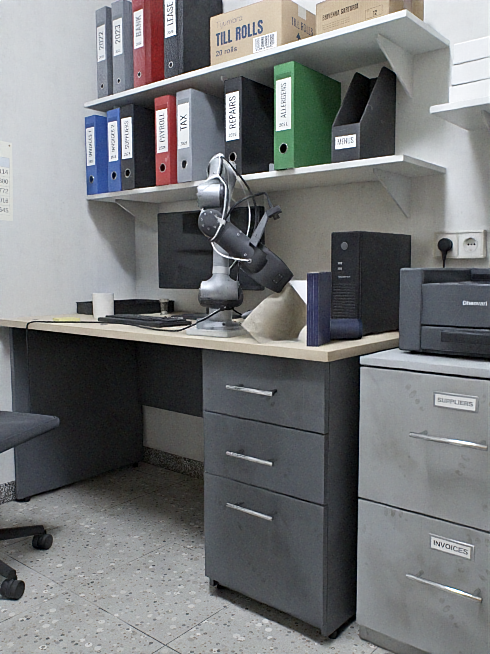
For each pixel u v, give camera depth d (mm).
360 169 1828
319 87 1985
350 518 1570
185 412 2663
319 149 2007
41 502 2453
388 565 1457
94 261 2710
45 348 2477
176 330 1830
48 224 2525
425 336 1452
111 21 2484
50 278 2547
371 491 1471
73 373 2586
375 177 1990
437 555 1375
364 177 1990
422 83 1938
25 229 2448
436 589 1383
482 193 1846
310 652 1490
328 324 1562
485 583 1310
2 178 2357
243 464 1622
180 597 1741
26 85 2413
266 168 2150
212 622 1617
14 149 2391
